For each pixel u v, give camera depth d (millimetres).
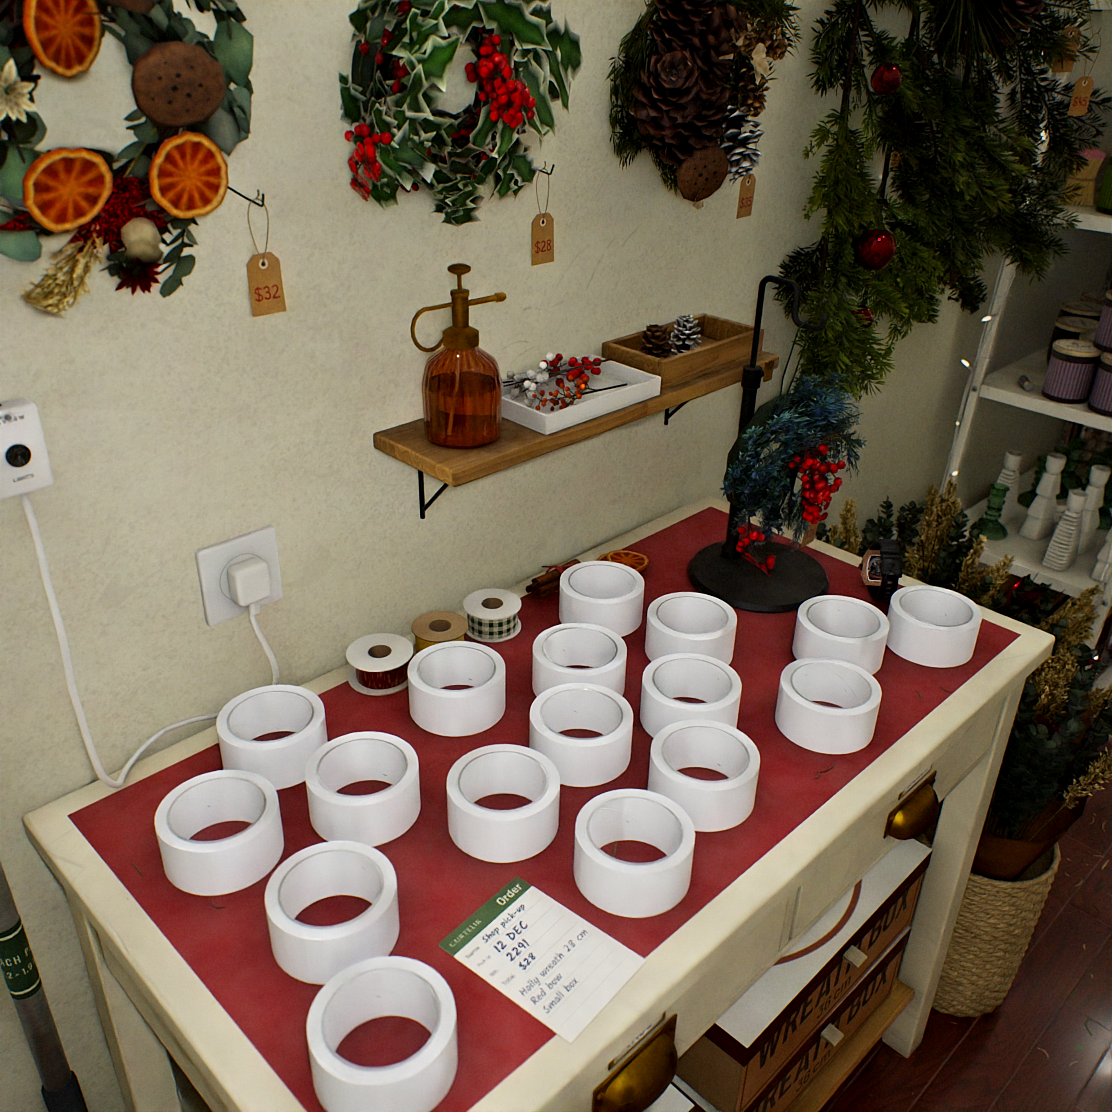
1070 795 1420
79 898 872
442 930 840
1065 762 1389
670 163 1166
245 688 1103
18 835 975
